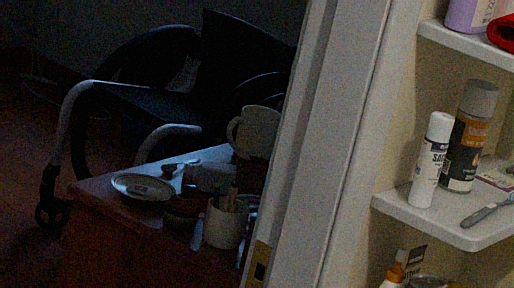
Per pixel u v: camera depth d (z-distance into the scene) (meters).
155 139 4.007
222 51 4.517
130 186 2.473
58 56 5.701
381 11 1.794
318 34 1.873
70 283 2.501
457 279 2.347
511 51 1.811
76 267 2.485
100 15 5.527
